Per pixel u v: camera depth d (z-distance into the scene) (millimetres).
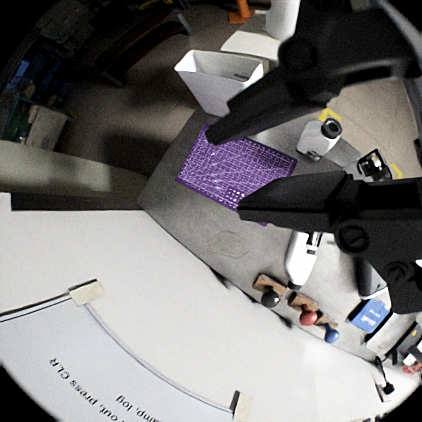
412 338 138
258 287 295
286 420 62
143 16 1762
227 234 334
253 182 318
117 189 803
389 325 199
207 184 341
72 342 67
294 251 268
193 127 355
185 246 357
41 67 3956
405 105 750
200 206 348
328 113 1043
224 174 333
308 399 98
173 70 1412
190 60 215
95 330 95
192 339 157
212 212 342
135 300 163
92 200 271
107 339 95
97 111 1730
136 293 173
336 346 258
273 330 250
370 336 228
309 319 218
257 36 314
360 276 239
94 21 1959
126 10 1633
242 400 90
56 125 1697
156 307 173
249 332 218
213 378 114
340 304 267
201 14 1364
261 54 314
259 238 318
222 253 336
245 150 322
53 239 139
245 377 128
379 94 861
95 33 2531
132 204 379
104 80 1769
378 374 140
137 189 1003
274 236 311
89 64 2076
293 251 269
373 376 136
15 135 2182
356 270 262
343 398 86
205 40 1327
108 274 168
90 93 1855
